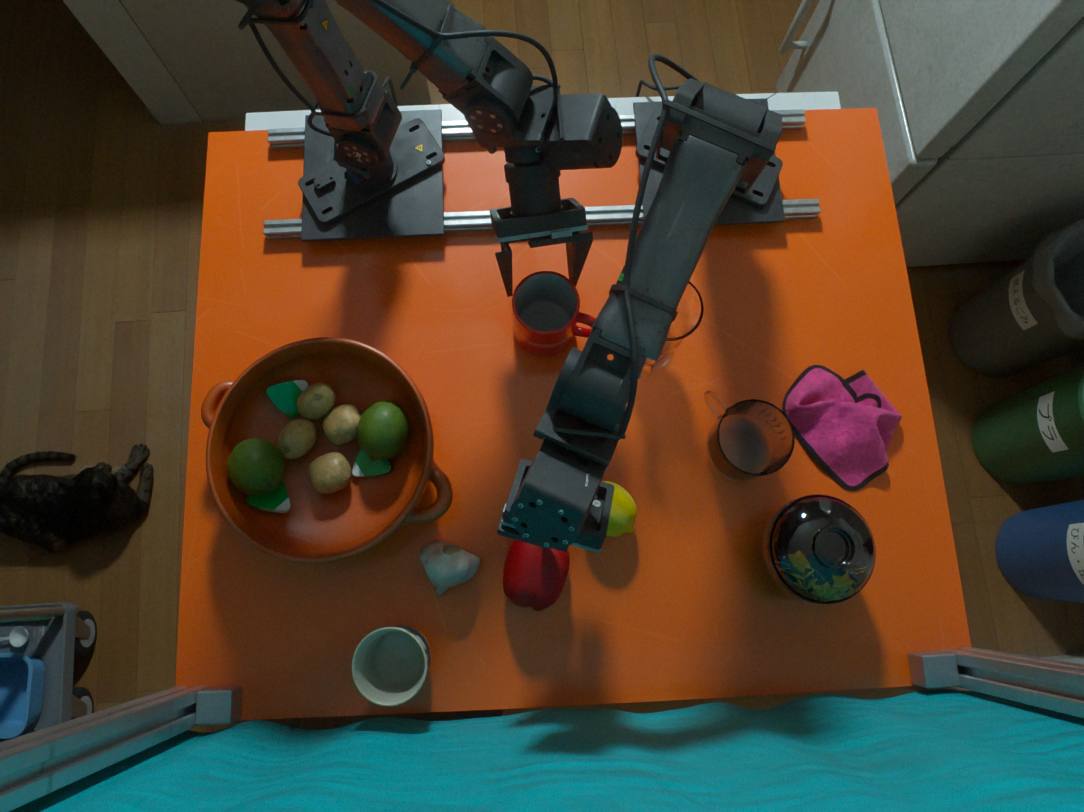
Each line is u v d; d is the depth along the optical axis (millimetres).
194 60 1763
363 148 853
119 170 1965
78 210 1937
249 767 682
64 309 1873
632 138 1035
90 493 1567
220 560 898
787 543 808
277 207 1008
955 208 1553
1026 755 584
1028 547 1612
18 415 1808
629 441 935
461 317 972
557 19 2080
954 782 519
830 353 963
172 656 1678
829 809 478
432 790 573
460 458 929
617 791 536
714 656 875
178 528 1746
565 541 612
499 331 968
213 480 830
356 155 875
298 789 569
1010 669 745
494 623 883
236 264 988
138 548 1734
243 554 900
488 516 912
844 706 785
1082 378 1421
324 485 872
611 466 927
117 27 1638
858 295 982
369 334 966
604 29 2073
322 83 770
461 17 673
